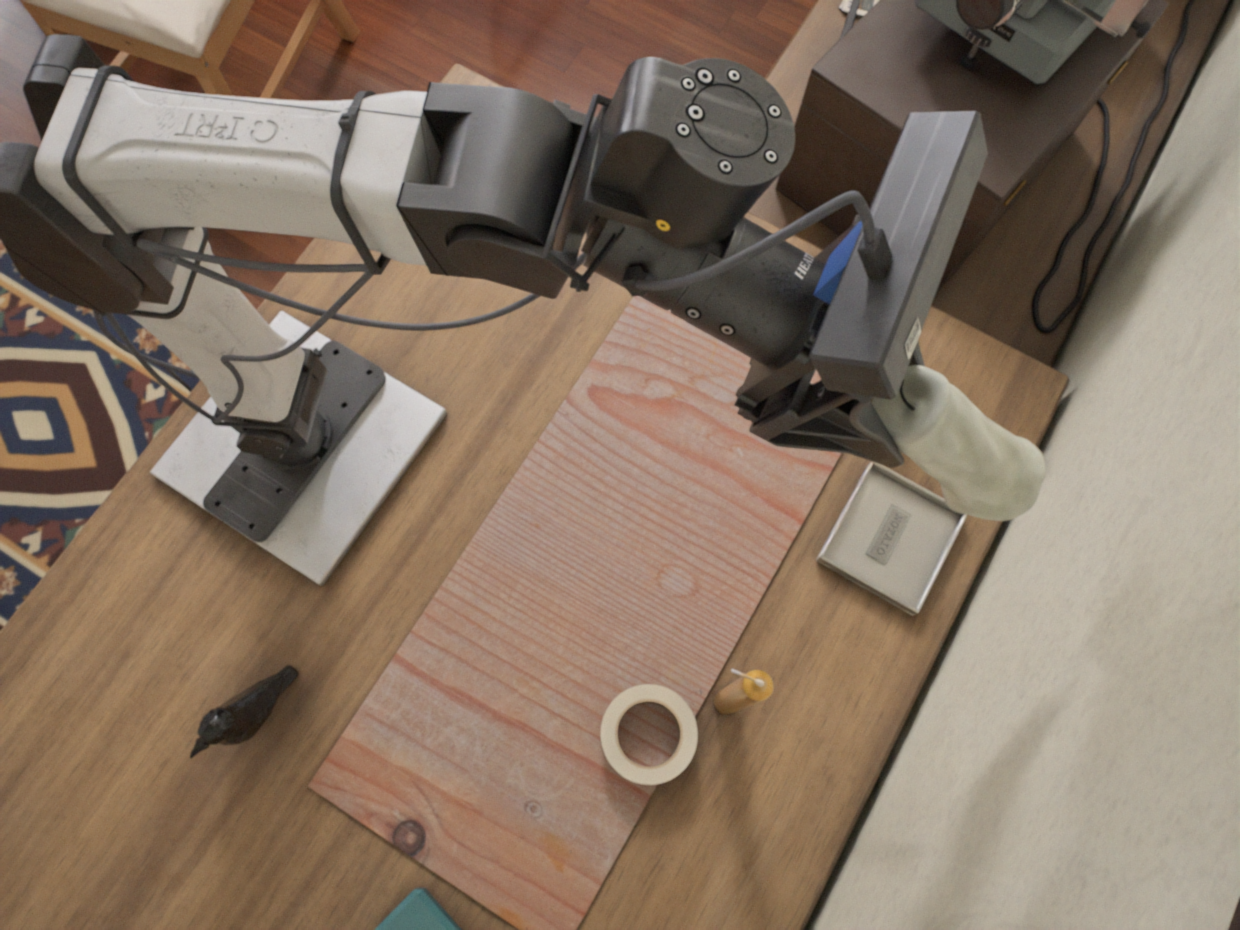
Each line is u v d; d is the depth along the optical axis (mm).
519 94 413
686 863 779
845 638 838
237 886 772
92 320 1875
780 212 1092
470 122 409
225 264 459
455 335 930
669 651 831
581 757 802
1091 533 670
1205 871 357
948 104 898
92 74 440
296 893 771
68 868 775
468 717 812
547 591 847
